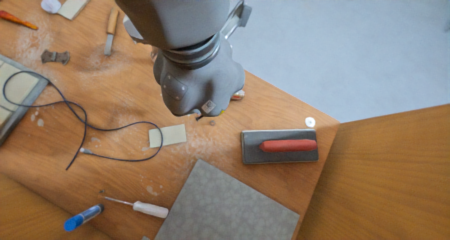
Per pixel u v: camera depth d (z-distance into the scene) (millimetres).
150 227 437
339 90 1433
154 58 478
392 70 1506
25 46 501
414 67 1528
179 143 481
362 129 482
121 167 459
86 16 532
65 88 487
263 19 1508
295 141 428
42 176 441
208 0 92
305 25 1528
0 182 409
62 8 523
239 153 488
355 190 407
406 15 1630
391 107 1438
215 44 137
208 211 443
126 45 524
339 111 1398
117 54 516
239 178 475
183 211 439
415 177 310
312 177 490
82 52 510
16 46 499
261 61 1431
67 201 435
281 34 1493
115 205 441
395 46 1555
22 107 457
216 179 459
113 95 493
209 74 162
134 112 488
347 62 1488
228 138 493
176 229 430
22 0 527
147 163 465
